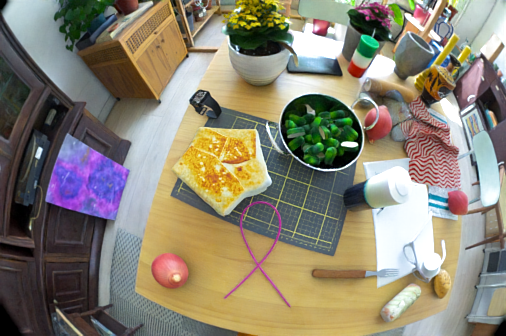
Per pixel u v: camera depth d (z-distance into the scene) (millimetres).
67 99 644
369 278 291
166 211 355
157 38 1072
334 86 469
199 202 359
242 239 336
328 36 1505
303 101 395
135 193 1118
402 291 257
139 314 784
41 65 506
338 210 347
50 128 650
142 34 911
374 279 289
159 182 378
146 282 294
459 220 307
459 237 288
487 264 579
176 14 1505
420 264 282
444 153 383
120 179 1089
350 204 328
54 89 529
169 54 1293
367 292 279
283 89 463
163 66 1274
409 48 373
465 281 665
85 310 609
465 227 893
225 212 297
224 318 273
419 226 321
